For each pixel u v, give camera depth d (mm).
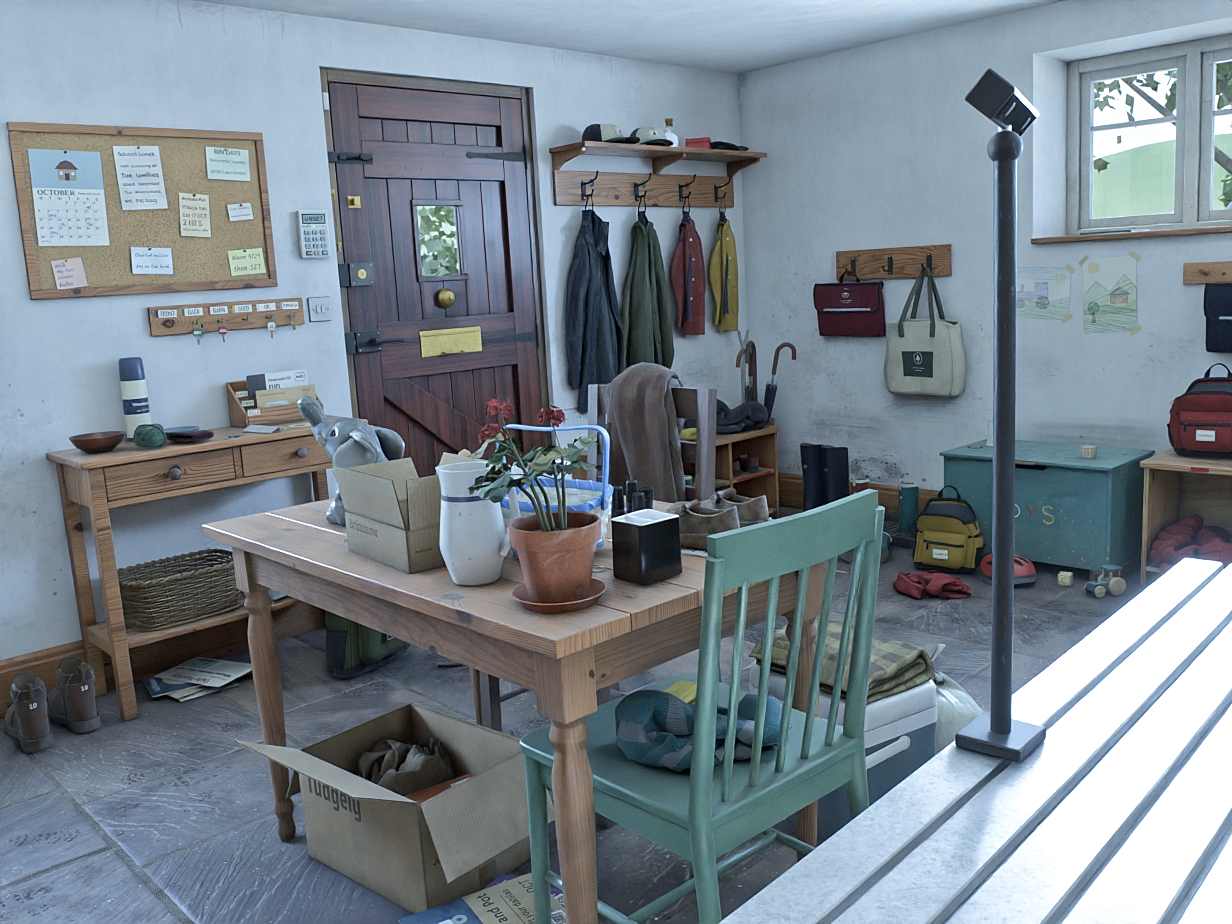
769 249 5323
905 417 4904
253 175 3605
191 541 3578
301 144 3728
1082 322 4234
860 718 1725
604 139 4443
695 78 5084
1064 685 1049
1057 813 807
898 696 2178
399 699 3198
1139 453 4009
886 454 5010
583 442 1554
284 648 3720
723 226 5171
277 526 2219
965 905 699
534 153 4475
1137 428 4141
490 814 2110
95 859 2345
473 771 2391
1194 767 864
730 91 5265
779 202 5232
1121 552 3924
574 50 4537
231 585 3377
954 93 4474
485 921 1980
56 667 3290
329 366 3881
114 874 2278
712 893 1507
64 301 3235
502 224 4432
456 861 2023
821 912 701
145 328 3412
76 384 3280
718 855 1534
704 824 1494
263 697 2318
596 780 1649
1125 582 3760
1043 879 722
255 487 3722
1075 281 4228
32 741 2924
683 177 5055
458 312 4318
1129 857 741
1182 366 3981
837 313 4996
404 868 2072
